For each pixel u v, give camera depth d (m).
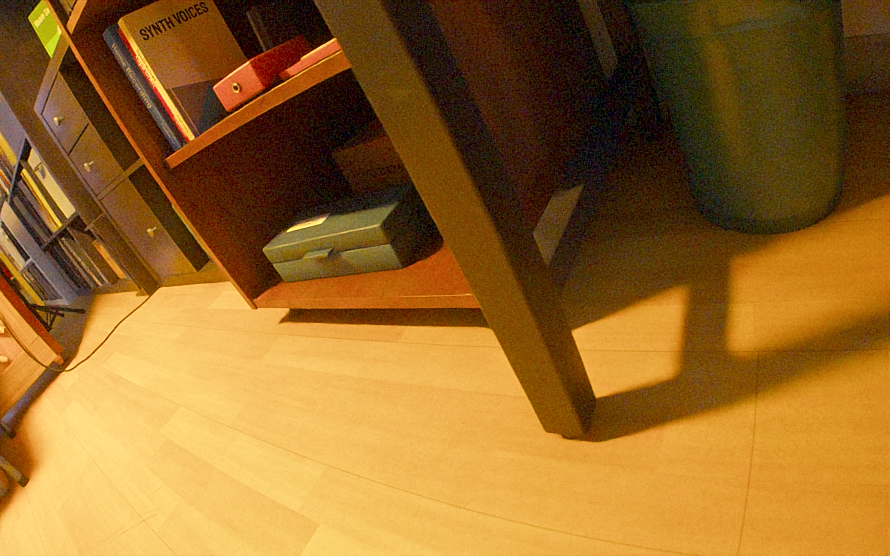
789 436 0.297
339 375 0.636
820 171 0.402
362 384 0.598
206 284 1.265
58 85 0.968
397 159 0.815
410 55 0.221
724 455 0.317
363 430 0.529
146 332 1.207
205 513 0.521
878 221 0.391
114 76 0.601
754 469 0.295
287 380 0.684
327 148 0.952
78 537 0.583
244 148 0.798
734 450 0.315
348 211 0.699
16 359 1.232
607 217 0.645
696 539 0.279
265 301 0.780
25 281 3.278
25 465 0.913
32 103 1.286
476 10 0.446
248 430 0.625
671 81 0.442
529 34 0.544
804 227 0.445
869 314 0.327
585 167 0.437
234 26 0.771
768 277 0.425
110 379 1.063
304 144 0.906
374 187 0.900
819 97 0.354
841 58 0.343
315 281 0.739
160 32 0.581
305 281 0.758
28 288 3.298
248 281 0.800
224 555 0.453
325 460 0.515
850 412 0.280
